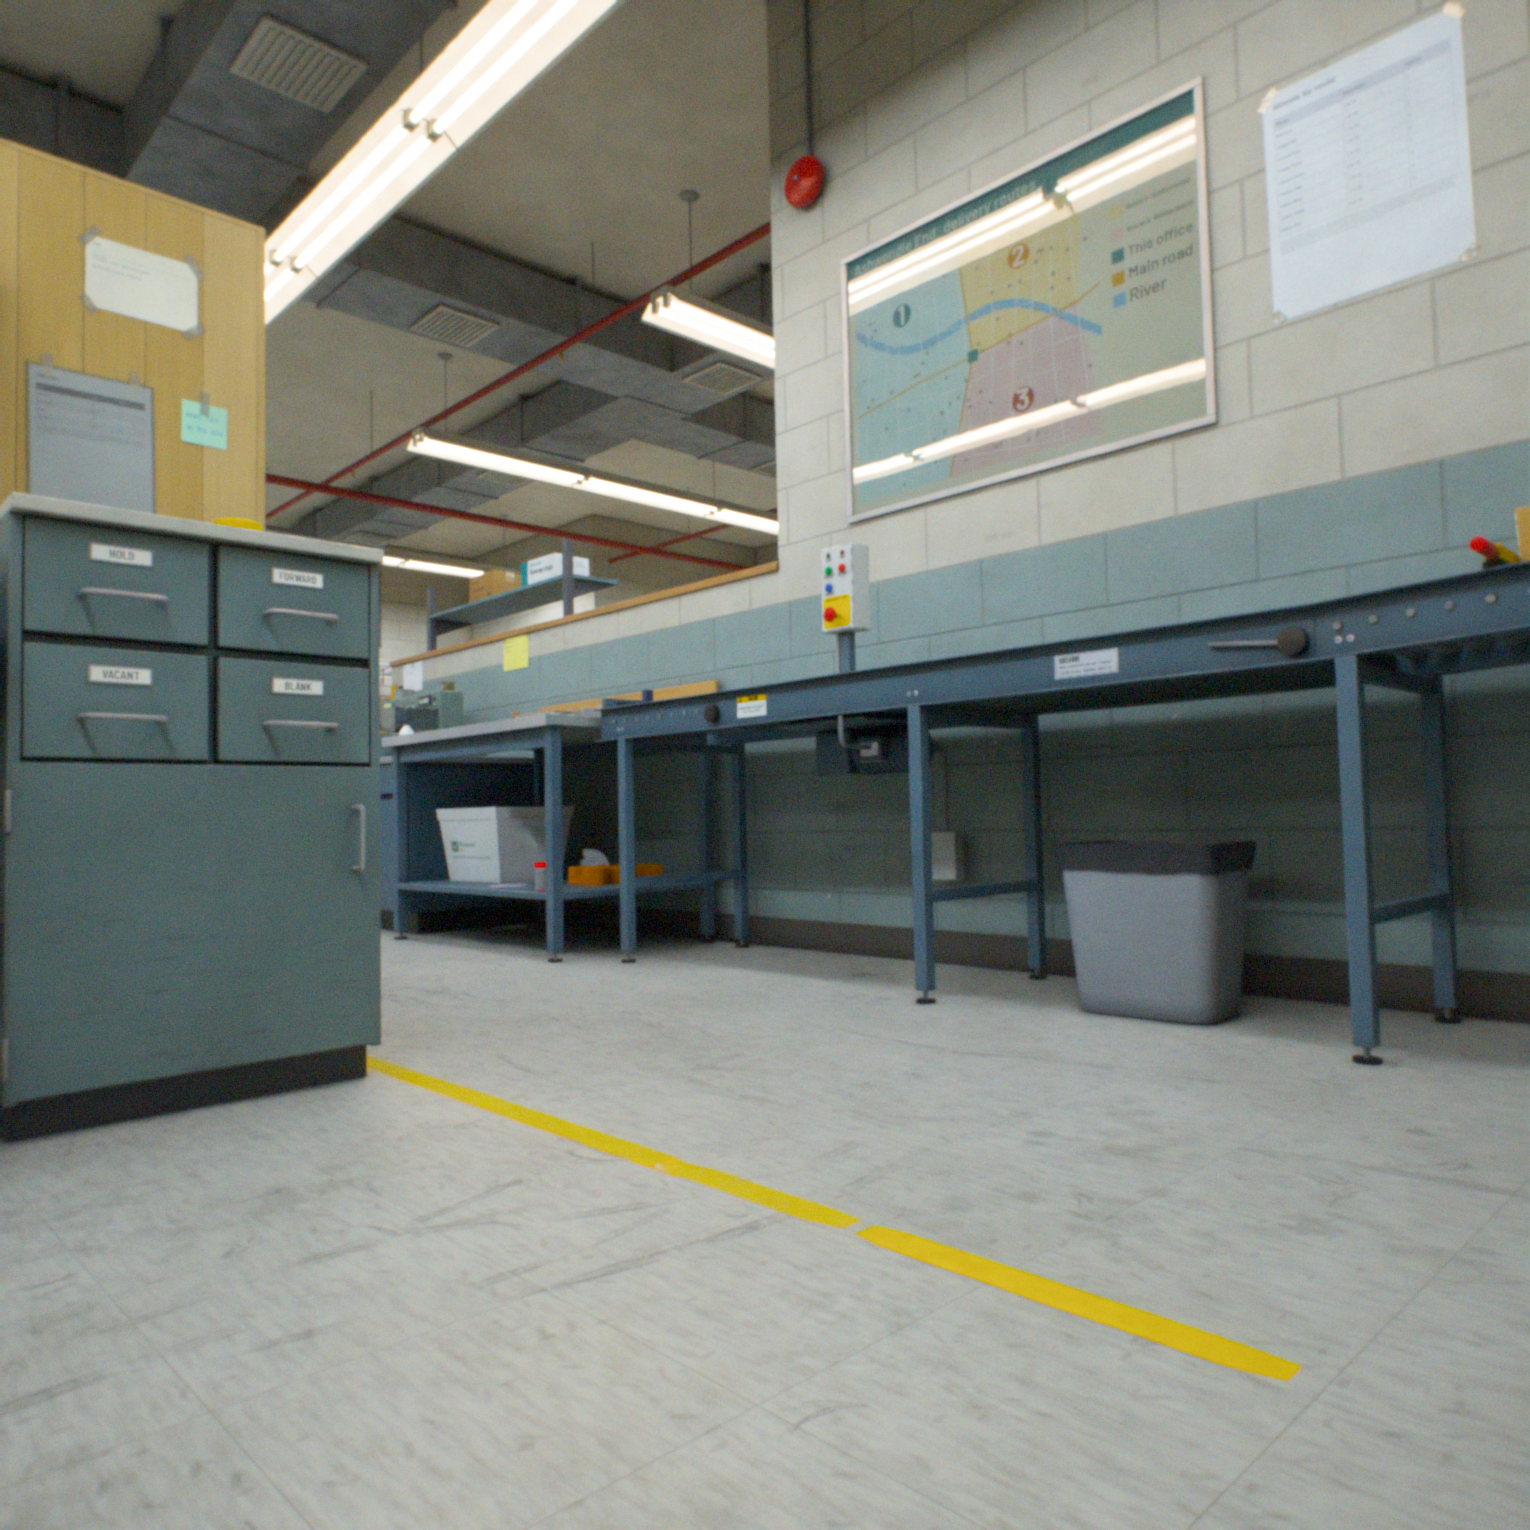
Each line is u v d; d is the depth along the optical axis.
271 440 8.386
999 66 3.229
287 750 1.892
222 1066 1.795
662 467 9.234
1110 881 2.411
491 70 3.439
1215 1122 1.595
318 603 1.941
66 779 1.662
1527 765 2.262
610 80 4.377
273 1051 1.851
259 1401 0.879
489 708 5.286
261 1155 1.534
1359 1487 0.738
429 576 11.921
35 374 2.163
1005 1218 1.238
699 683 4.099
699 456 7.873
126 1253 1.191
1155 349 2.863
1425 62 2.418
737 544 11.901
